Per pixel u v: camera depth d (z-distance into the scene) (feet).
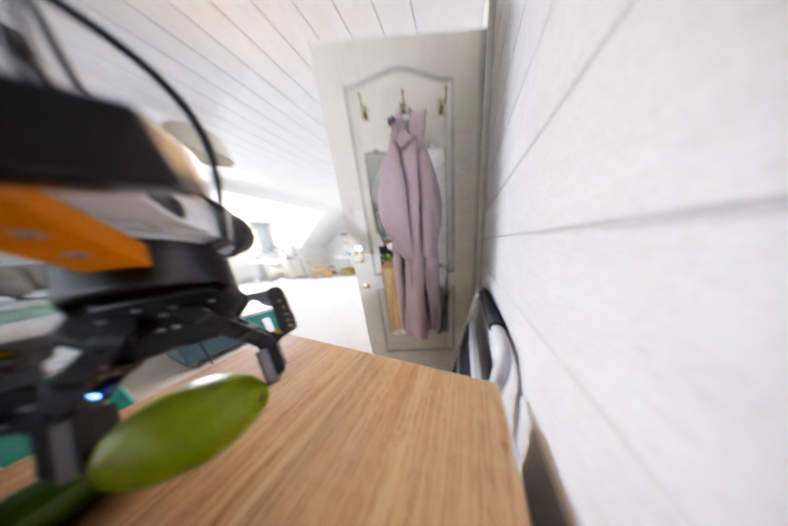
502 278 1.033
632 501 0.233
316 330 5.080
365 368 0.783
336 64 1.774
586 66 0.342
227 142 4.341
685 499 0.178
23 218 0.188
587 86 0.333
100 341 0.296
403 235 1.918
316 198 9.547
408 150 1.765
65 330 0.296
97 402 0.305
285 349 0.972
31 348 0.284
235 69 2.637
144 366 3.849
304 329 5.189
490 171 1.636
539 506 0.505
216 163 0.409
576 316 0.354
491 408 0.564
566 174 0.397
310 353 0.921
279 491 0.398
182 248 0.377
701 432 0.167
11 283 5.257
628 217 0.249
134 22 2.050
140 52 2.350
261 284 12.966
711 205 0.165
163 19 2.039
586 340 0.324
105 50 2.305
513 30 0.875
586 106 0.334
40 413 0.256
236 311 0.425
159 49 2.329
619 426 0.254
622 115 0.257
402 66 1.777
